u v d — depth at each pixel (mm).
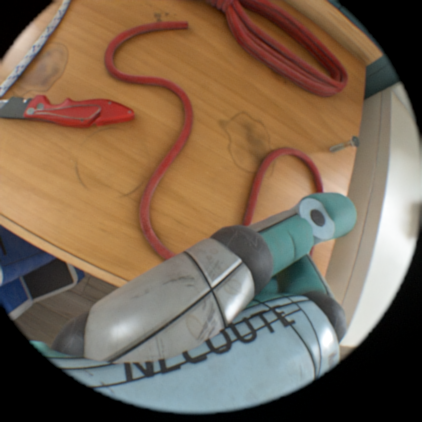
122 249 248
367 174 428
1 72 237
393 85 428
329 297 59
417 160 426
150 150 274
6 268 448
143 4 306
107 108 254
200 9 331
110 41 283
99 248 242
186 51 311
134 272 248
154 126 281
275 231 75
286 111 340
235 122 312
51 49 260
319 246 318
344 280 365
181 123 291
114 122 263
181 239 267
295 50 371
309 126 348
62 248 232
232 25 320
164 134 282
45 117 234
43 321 911
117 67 280
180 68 303
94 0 287
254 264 63
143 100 282
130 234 253
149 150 274
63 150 247
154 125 281
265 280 64
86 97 264
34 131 241
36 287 787
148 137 276
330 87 345
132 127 273
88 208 246
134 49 290
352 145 303
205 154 293
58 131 249
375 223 359
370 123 477
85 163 252
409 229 378
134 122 275
